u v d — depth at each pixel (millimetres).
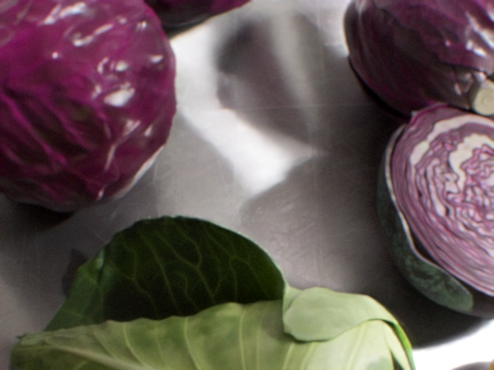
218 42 750
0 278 645
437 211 583
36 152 563
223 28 758
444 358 634
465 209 588
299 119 717
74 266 652
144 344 538
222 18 763
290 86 732
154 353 532
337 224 676
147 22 575
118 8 566
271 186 688
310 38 757
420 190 586
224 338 513
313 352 490
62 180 584
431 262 571
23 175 578
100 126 550
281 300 528
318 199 685
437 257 568
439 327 644
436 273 569
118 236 632
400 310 648
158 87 582
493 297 567
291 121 716
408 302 651
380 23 615
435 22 595
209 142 703
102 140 561
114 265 635
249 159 698
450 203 587
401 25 607
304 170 696
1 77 543
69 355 564
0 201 673
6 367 617
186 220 598
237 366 501
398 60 625
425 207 581
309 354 489
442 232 576
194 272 608
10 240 659
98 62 543
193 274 608
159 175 688
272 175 693
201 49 746
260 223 674
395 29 611
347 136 712
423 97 633
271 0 776
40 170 573
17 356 590
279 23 763
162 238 613
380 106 703
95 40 552
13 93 543
